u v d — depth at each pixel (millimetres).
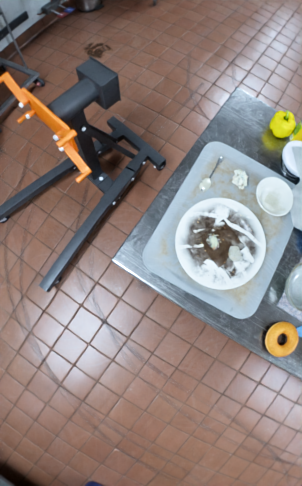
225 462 1467
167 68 2080
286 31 2267
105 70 1020
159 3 2304
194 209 857
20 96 992
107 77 1012
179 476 1443
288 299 770
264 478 1423
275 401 1561
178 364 1621
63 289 1706
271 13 2335
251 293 824
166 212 856
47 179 1698
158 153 1741
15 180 1856
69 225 1792
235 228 858
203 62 2107
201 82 2053
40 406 1539
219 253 841
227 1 2350
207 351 1638
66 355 1619
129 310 1687
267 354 787
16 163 1884
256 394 1575
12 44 2043
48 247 1762
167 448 1494
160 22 2224
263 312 815
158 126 1953
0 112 1805
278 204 875
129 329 1662
